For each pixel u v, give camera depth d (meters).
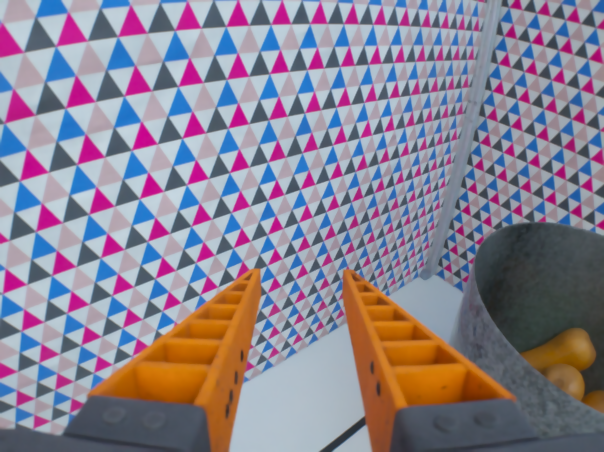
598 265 0.434
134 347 0.453
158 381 0.085
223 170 0.425
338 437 0.567
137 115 0.335
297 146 0.478
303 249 0.578
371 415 0.095
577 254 0.446
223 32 0.350
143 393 0.086
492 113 0.682
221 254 0.479
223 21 0.344
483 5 0.593
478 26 0.610
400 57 0.522
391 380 0.080
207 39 0.343
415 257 0.843
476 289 0.332
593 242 0.429
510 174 0.692
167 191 0.391
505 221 0.729
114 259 0.385
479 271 0.434
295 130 0.464
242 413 0.594
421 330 0.107
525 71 0.605
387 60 0.508
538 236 0.447
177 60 0.335
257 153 0.444
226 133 0.405
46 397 0.396
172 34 0.320
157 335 0.469
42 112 0.279
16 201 0.295
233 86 0.384
